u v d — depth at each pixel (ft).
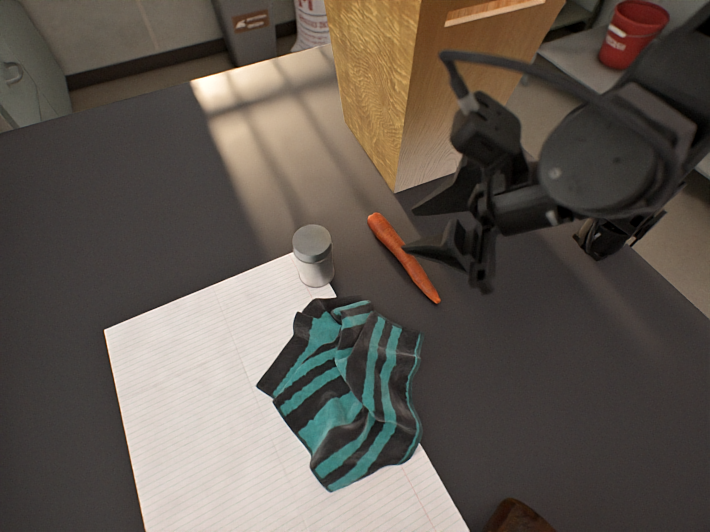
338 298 1.862
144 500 1.429
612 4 7.342
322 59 2.931
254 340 1.758
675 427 1.582
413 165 2.066
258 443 1.534
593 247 1.975
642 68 0.899
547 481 1.476
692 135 0.842
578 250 2.037
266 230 2.084
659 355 1.741
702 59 0.841
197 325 1.793
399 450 1.500
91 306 1.839
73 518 1.399
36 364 1.691
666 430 1.576
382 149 2.116
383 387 1.604
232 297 1.870
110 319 1.805
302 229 1.748
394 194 2.228
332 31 2.100
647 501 1.445
